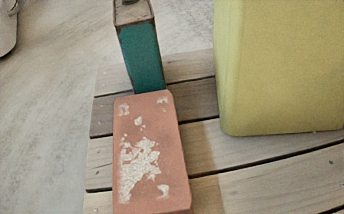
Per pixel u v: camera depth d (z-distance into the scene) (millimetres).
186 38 812
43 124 615
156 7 1002
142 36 354
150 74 406
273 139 375
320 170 326
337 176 314
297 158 346
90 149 399
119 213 264
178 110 438
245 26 251
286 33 252
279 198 308
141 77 406
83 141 565
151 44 367
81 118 616
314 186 311
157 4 1022
